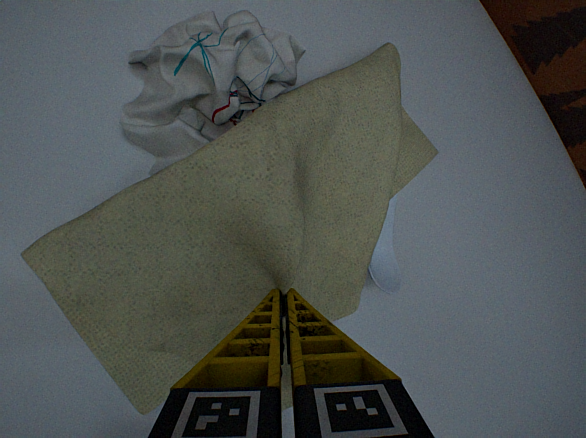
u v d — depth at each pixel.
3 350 0.148
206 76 0.178
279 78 0.200
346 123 0.214
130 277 0.164
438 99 0.317
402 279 0.276
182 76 0.179
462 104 0.336
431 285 0.293
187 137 0.180
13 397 0.148
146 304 0.166
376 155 0.229
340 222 0.229
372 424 0.067
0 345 0.148
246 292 0.174
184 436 0.064
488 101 0.362
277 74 0.194
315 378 0.096
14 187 0.156
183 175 0.158
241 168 0.161
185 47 0.161
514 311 0.359
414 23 0.311
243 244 0.176
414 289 0.282
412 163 0.265
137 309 0.165
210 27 0.202
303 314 0.135
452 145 0.322
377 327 0.260
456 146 0.325
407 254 0.281
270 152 0.168
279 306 0.145
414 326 0.280
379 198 0.235
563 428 0.417
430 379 0.286
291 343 0.107
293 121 0.185
